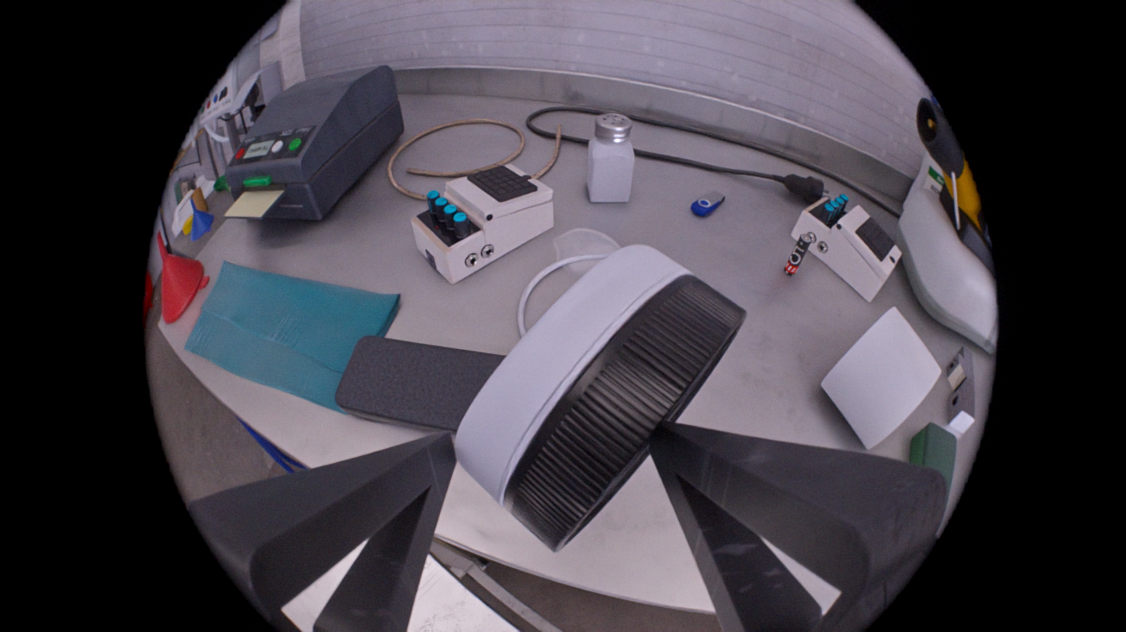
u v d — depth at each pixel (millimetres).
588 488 72
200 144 1009
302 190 398
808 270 412
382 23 607
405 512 79
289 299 363
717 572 65
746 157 562
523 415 77
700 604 218
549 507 77
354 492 55
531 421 77
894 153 511
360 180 503
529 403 77
